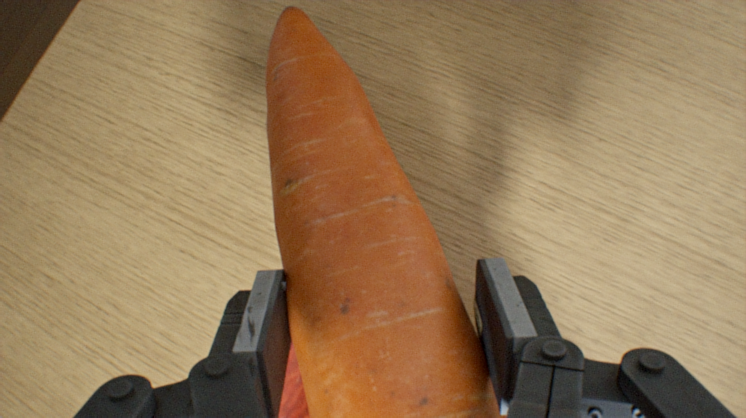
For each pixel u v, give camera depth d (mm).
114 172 212
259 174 203
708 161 184
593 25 203
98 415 102
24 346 197
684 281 175
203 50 221
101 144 216
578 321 176
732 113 188
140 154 212
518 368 117
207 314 192
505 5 210
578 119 194
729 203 180
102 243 204
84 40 231
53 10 1246
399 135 201
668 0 202
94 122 219
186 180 207
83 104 222
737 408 163
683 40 197
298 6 221
